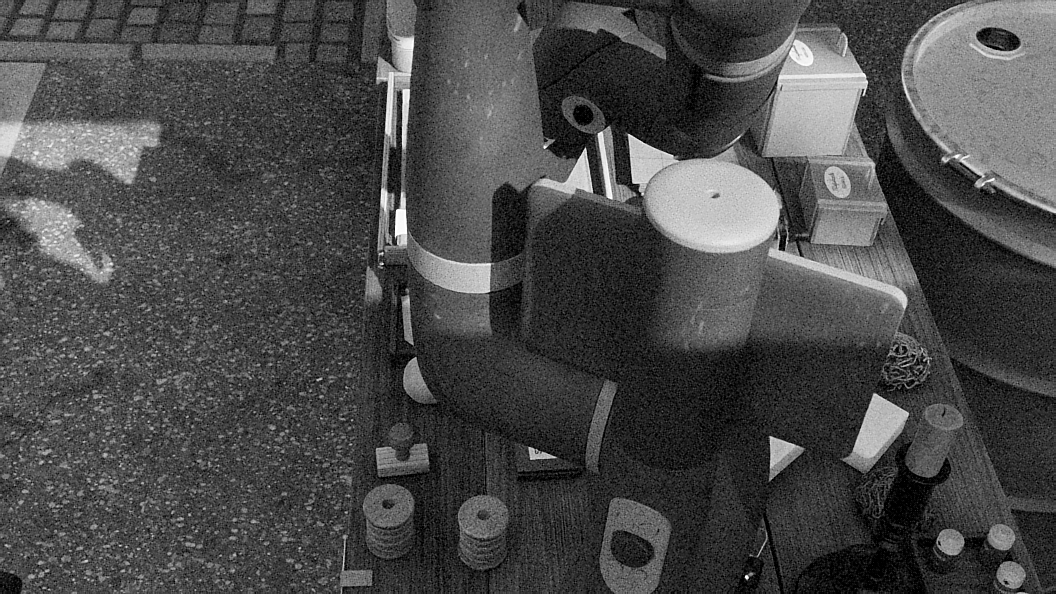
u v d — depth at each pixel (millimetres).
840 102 1720
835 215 1607
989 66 1906
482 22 759
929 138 1738
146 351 2517
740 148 1789
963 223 1717
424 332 975
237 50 3330
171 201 2861
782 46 840
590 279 840
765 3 723
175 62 3272
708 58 839
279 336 2567
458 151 831
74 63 3244
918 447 1039
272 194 2898
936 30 1938
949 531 1246
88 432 2357
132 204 2846
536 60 1134
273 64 3289
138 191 2881
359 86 3234
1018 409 1858
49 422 2370
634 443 851
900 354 1453
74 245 2735
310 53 3342
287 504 2261
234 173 2947
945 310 1834
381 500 1227
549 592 1233
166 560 2161
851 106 1728
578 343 887
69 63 3243
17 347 2506
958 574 1266
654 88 1102
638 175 1694
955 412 1023
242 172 2952
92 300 2614
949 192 1735
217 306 2621
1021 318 1752
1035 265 1685
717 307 744
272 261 2731
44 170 2918
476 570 1247
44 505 2231
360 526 1278
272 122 3102
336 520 2241
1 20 3375
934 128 1732
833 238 1635
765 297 787
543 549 1270
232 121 3096
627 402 836
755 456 954
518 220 888
